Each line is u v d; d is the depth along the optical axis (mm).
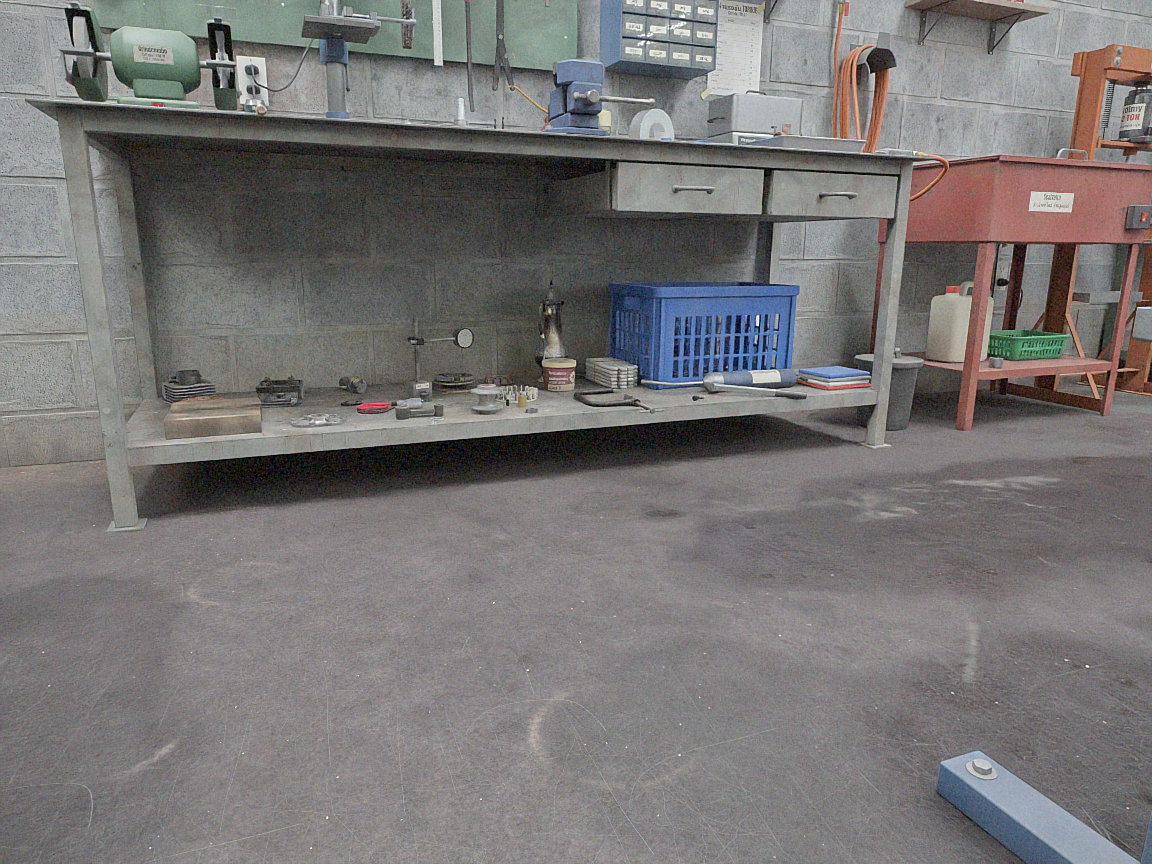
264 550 1560
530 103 2438
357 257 2348
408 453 2307
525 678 1101
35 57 1955
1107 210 2649
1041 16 3113
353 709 1024
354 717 1007
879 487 2005
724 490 1971
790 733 980
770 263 2826
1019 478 2093
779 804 854
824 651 1181
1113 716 1020
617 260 2668
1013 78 3129
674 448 2386
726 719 1008
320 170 2222
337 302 2354
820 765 919
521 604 1330
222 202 2182
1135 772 910
